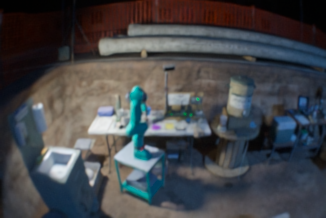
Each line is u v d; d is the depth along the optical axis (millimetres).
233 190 2399
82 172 1721
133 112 1914
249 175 2644
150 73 3328
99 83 3379
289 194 2147
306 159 2792
